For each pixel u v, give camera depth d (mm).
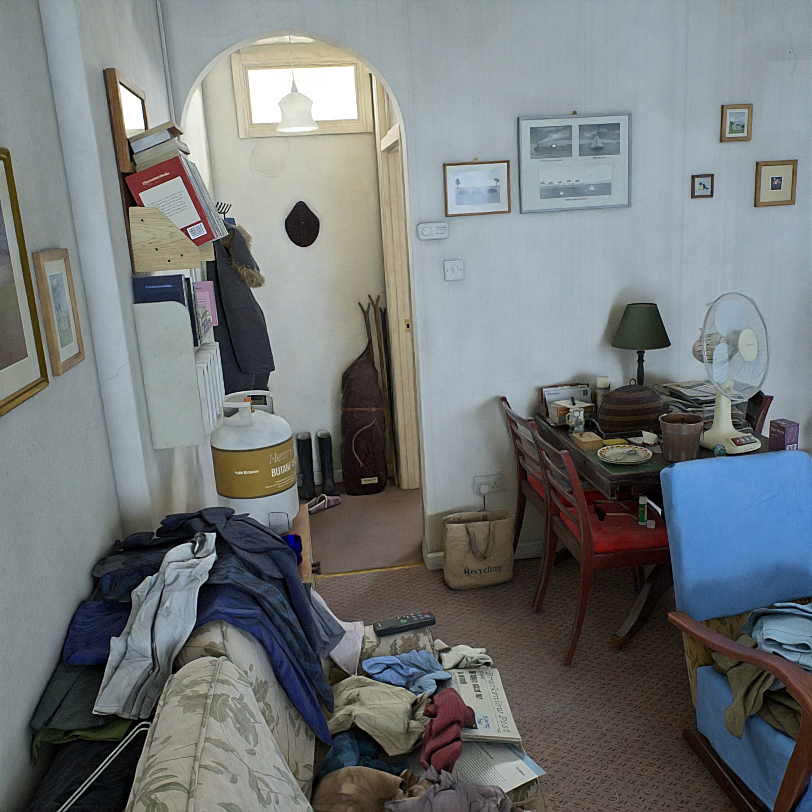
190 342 2153
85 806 1192
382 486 4898
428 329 3538
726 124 3508
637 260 3607
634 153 3489
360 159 4683
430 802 1499
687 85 3453
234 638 1527
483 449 3713
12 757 1267
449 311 3533
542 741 2548
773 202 3621
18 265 1467
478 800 1598
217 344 2616
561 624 3243
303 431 5023
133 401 2030
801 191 3646
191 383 2180
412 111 3308
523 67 3333
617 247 3579
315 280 4811
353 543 4162
